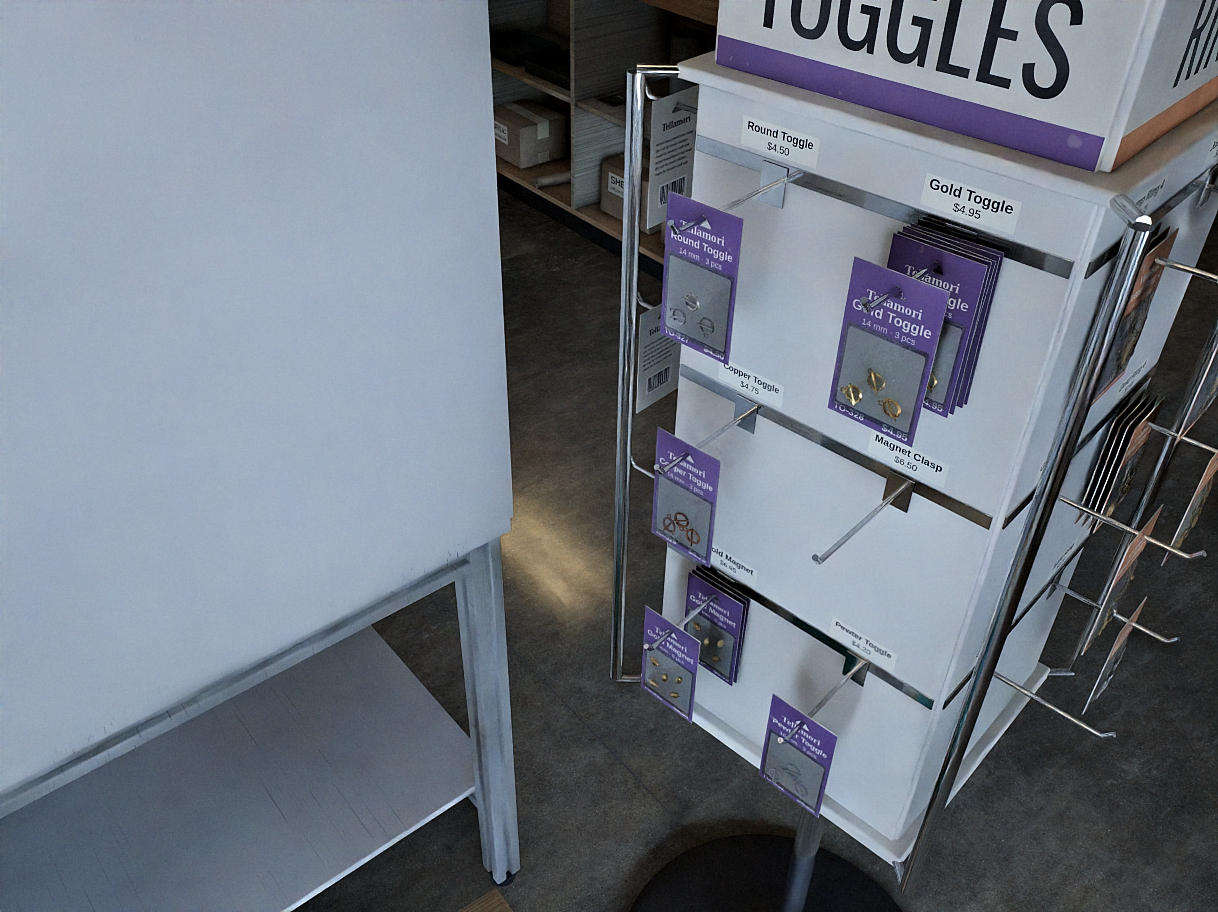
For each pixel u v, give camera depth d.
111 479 0.869
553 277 3.351
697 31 3.097
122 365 0.827
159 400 0.862
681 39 3.046
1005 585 0.715
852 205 0.708
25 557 0.853
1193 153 0.642
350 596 1.118
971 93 0.624
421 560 1.163
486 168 0.963
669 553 1.028
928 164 0.656
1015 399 0.687
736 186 0.769
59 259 0.757
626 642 2.120
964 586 0.787
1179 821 1.812
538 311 3.177
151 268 0.804
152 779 1.574
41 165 0.719
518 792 1.837
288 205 0.853
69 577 0.888
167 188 0.783
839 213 0.718
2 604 0.859
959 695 0.900
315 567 1.065
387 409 1.025
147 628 0.966
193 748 1.620
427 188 0.932
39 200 0.729
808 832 1.316
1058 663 2.094
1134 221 0.554
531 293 3.265
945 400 0.690
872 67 0.660
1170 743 1.943
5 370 0.770
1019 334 0.665
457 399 1.080
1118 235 0.642
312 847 1.489
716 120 0.756
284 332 0.908
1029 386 0.676
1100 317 0.586
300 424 0.966
